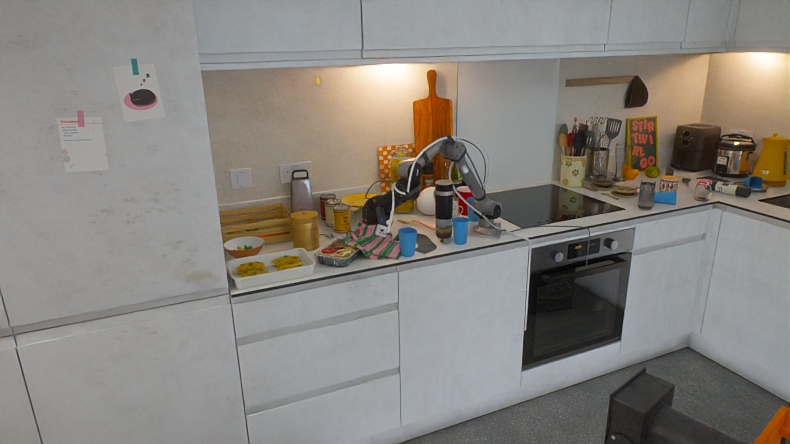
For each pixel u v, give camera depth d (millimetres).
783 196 2757
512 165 2919
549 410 2573
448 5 2124
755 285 2583
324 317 1956
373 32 2027
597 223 2380
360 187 2579
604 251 2465
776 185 2882
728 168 3057
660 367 2891
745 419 2493
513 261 2255
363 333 2046
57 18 1386
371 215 1992
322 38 1964
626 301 2627
